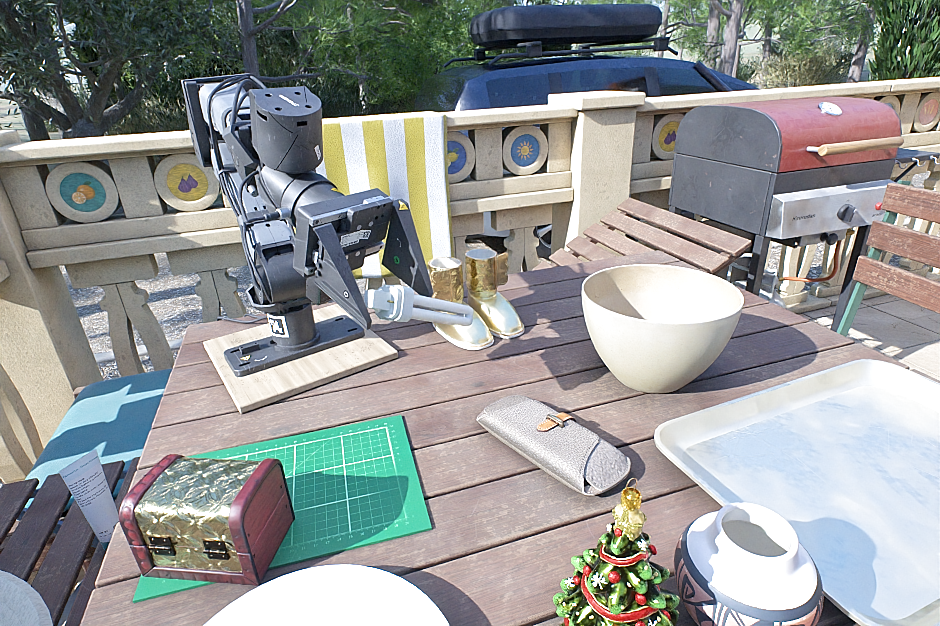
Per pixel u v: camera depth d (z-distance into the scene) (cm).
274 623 38.5
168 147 141.0
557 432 54.5
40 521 85.7
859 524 45.4
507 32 403.2
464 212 174.7
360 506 49.6
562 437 53.7
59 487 92.8
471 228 182.1
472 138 172.0
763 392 59.9
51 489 92.4
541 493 50.5
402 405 64.6
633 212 173.8
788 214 139.5
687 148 167.8
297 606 39.4
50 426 157.5
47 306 148.4
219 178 74.9
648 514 47.6
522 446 53.9
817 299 250.2
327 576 41.0
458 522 47.7
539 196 180.9
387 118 156.0
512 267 193.5
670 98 185.9
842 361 69.3
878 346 215.1
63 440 123.6
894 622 37.5
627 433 57.9
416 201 167.6
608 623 30.6
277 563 44.2
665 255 108.9
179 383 71.5
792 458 53.0
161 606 41.4
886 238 108.2
